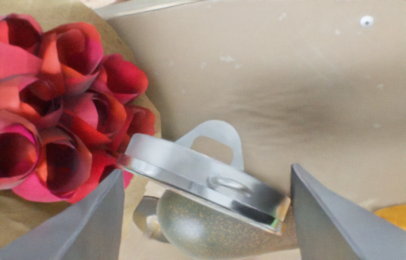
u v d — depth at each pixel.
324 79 0.264
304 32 0.253
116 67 0.293
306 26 0.250
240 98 0.294
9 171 0.224
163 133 0.339
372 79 0.253
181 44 0.289
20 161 0.217
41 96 0.248
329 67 0.259
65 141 0.230
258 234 0.291
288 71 0.270
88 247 0.126
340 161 0.292
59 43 0.260
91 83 0.256
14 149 0.221
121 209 0.164
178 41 0.288
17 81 0.218
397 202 0.292
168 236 0.295
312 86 0.270
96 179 0.248
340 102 0.268
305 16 0.248
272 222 0.159
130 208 0.295
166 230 0.293
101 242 0.138
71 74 0.238
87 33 0.251
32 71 0.229
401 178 0.281
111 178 0.158
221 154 0.328
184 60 0.295
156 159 0.157
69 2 0.285
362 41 0.243
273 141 0.304
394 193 0.289
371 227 0.115
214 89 0.298
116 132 0.254
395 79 0.248
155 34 0.292
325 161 0.296
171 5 0.280
